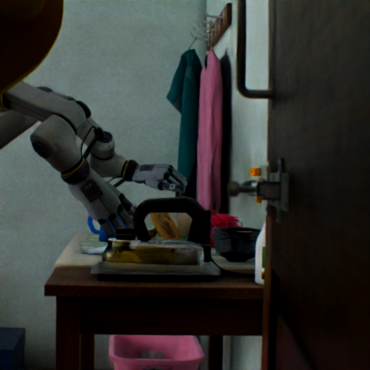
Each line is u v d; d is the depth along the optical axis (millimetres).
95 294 1489
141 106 3631
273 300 1012
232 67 2769
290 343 803
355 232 459
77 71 3619
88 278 1586
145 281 1559
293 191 784
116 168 2314
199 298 1496
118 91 3627
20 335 3304
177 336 3492
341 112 514
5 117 2450
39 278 3633
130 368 3016
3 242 3624
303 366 699
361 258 439
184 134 3308
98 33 3619
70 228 3632
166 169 2284
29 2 964
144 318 1535
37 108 1711
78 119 1666
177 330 1537
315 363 671
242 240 1779
